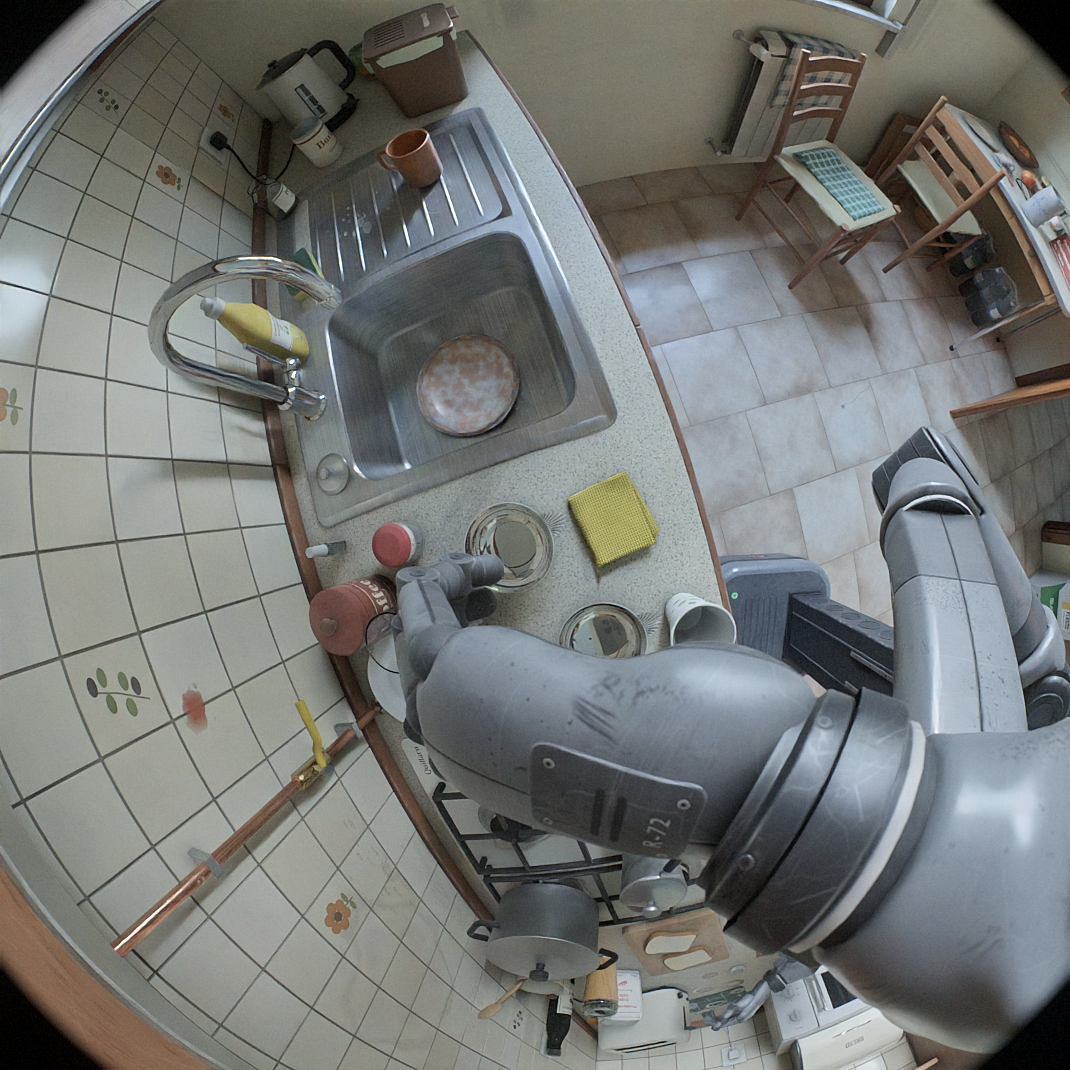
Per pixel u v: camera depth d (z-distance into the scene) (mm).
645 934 556
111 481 260
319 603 464
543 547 525
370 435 632
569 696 80
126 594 258
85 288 199
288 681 459
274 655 451
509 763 84
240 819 285
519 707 82
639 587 528
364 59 318
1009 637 87
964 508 153
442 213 524
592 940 427
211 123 339
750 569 1104
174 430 361
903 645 129
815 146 738
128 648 243
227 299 471
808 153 727
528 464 534
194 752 274
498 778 88
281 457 566
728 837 53
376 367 705
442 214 524
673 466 510
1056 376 711
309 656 518
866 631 702
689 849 68
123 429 280
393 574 573
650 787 67
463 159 510
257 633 434
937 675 98
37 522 163
